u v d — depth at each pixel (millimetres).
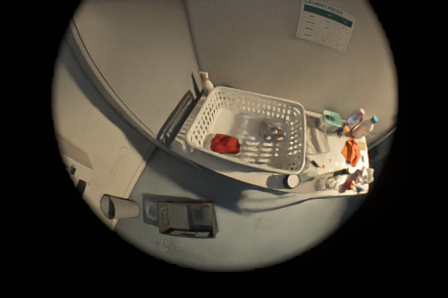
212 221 775
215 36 680
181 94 810
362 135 505
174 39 607
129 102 442
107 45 279
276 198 1034
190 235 678
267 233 743
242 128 764
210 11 566
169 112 729
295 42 522
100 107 740
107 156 811
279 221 825
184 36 675
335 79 538
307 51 523
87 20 164
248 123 784
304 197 958
